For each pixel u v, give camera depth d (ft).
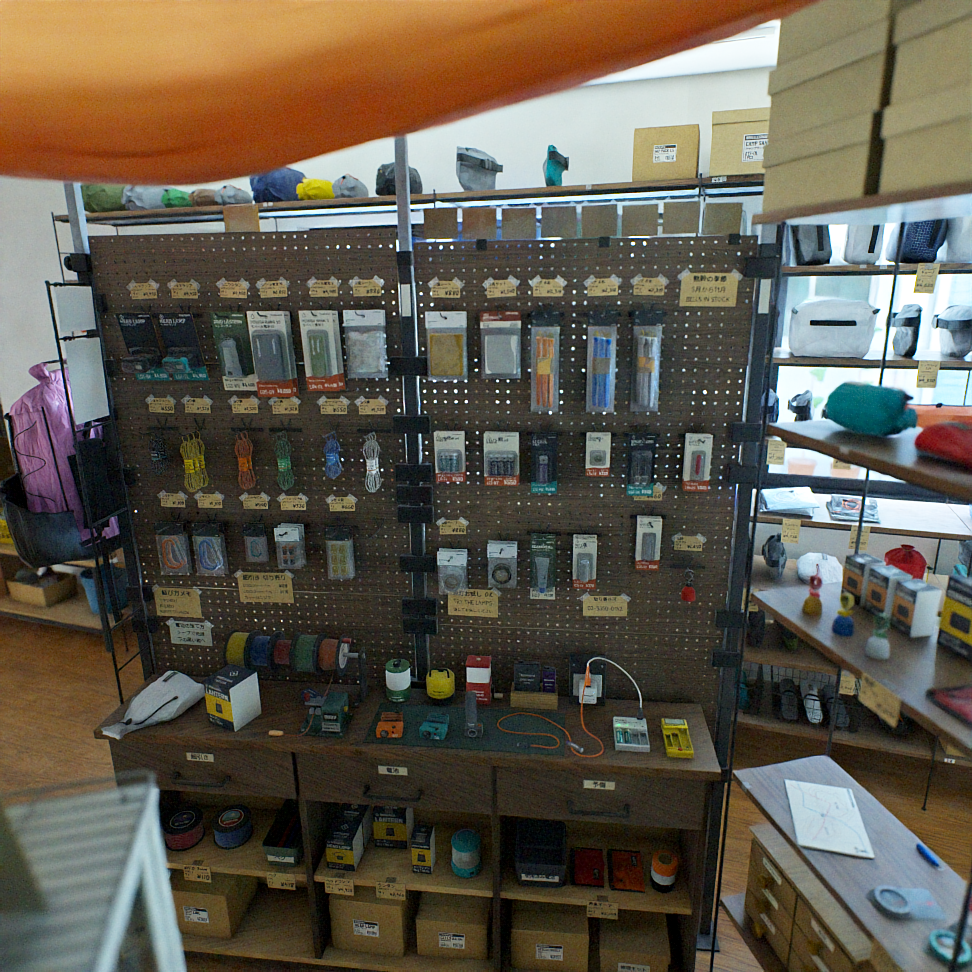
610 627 5.865
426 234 5.202
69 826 2.344
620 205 8.650
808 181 3.684
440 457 5.469
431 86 2.695
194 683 5.986
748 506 5.405
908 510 8.019
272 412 5.698
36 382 12.663
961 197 2.829
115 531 6.144
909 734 8.335
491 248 5.147
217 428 5.794
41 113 2.866
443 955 6.139
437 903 6.214
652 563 5.536
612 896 5.670
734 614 5.640
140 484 6.037
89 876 2.144
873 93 3.227
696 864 5.403
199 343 5.482
